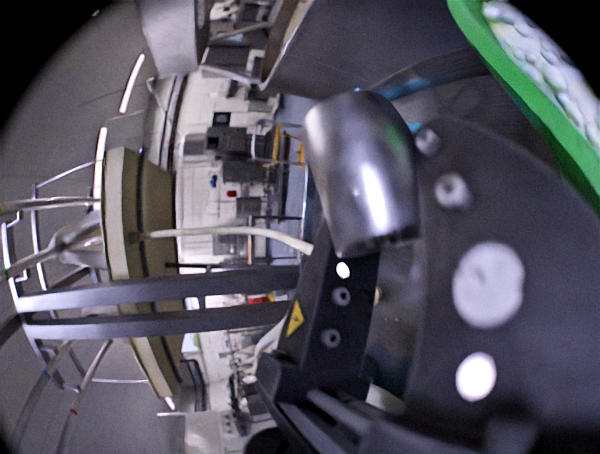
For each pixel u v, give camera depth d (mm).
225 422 1860
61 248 381
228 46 877
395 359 267
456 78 95
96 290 349
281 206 3759
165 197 805
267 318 603
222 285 512
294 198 3029
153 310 639
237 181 3299
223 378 5823
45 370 209
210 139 2495
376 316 305
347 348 68
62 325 297
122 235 418
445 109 131
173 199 931
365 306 74
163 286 443
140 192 480
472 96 93
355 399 54
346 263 74
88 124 865
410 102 168
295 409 53
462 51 55
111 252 415
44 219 670
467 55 56
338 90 892
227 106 3192
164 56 543
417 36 267
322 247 80
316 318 65
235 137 2650
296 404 56
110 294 375
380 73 629
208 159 2879
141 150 420
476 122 106
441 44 255
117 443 1302
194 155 2676
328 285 69
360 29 320
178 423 3957
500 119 80
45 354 265
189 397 4948
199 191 3801
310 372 61
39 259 243
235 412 1752
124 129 1847
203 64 865
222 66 1001
